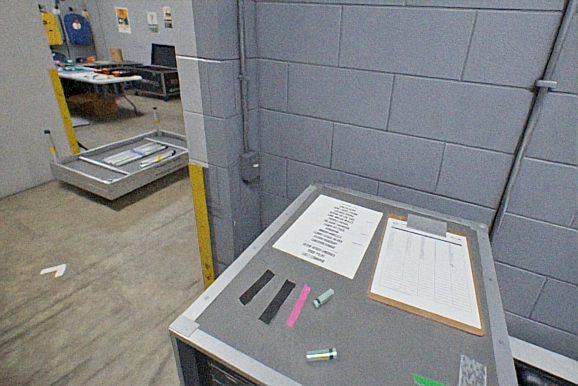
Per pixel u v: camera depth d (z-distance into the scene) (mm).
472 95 852
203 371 570
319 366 457
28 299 1782
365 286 610
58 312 1718
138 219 2573
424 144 954
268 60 1082
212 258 1288
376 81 949
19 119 2738
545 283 946
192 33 932
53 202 2720
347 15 918
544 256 919
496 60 801
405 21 859
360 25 912
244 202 1213
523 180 872
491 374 463
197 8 893
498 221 920
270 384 428
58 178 2828
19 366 1442
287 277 618
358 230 782
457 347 501
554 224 878
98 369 1454
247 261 651
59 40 6798
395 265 665
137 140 3594
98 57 7741
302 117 1104
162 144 3476
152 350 1556
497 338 520
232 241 1194
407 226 802
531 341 1031
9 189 2770
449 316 550
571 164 811
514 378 459
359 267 659
